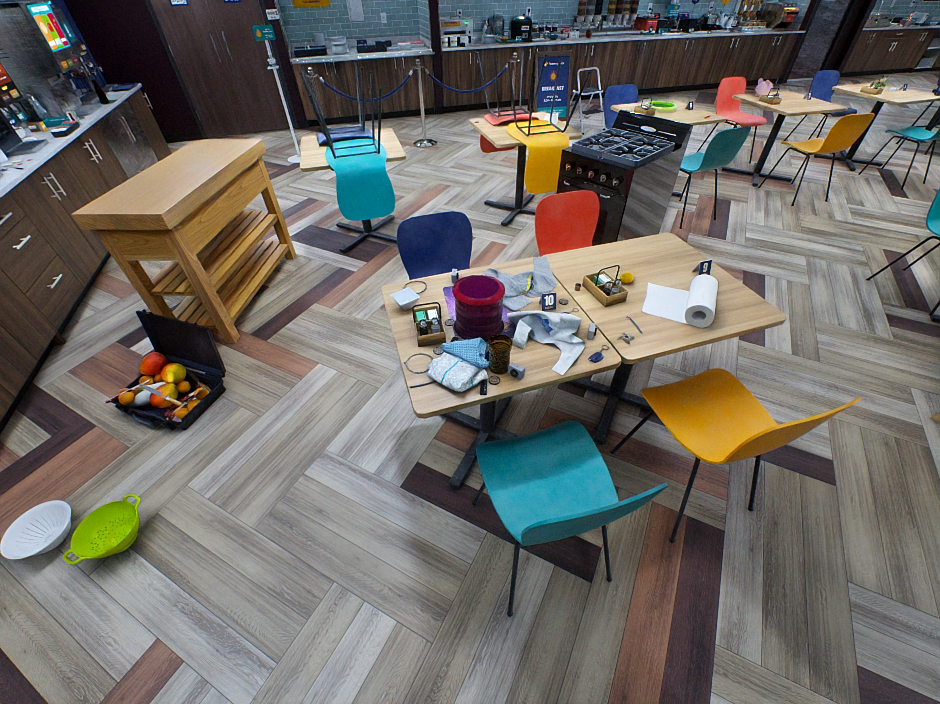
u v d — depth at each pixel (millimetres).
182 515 1815
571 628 1492
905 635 1450
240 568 1653
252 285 2864
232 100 5614
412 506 1838
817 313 2793
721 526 1753
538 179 3252
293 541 1730
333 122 6213
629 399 2223
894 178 4521
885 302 2876
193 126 5678
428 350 1480
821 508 1801
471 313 1418
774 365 2441
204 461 2013
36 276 2521
